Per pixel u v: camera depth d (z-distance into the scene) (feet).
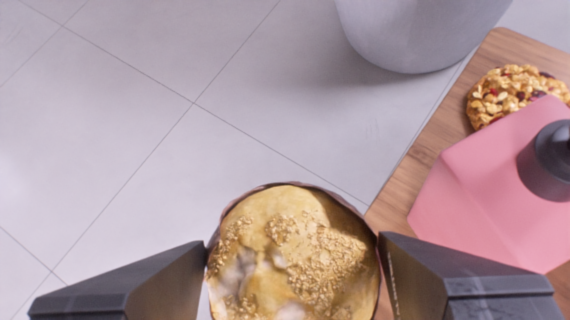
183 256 0.549
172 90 4.416
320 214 0.629
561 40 4.108
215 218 3.810
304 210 0.629
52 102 4.538
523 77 1.231
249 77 4.367
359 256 0.620
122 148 4.211
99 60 4.690
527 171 0.692
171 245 3.759
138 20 4.855
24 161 4.286
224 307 0.647
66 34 4.900
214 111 4.255
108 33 4.831
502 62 1.319
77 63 4.710
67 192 4.090
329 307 0.597
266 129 4.105
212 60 4.508
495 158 0.756
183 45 4.634
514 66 1.253
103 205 3.991
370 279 0.635
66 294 0.380
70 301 0.371
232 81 4.372
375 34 3.676
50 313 0.364
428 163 1.219
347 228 0.634
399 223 1.161
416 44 3.592
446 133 1.249
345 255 0.613
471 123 1.252
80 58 4.733
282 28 4.566
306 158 3.936
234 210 0.677
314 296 0.593
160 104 4.365
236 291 0.620
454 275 0.369
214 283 0.646
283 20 4.607
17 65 4.801
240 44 4.548
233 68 4.435
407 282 0.485
